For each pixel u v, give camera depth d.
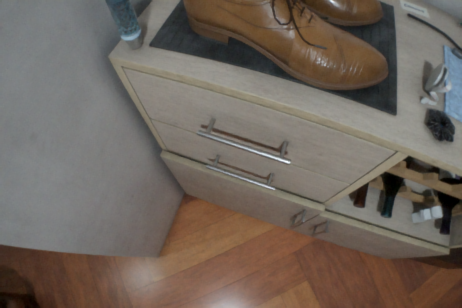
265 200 0.756
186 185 0.962
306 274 1.060
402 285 1.022
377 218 0.686
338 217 0.700
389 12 0.421
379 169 0.403
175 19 0.401
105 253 0.607
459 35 0.417
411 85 0.361
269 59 0.368
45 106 0.312
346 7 0.375
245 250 1.102
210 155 0.631
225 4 0.307
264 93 0.350
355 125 0.333
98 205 0.523
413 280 1.027
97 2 0.332
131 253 0.777
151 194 0.805
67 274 1.044
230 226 1.141
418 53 0.388
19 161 0.293
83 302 1.000
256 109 0.380
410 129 0.332
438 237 0.658
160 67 0.368
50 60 0.294
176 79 0.378
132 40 0.361
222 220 1.151
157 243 1.016
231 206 1.027
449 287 0.999
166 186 0.921
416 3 0.446
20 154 0.292
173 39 0.384
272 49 0.331
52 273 1.041
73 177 0.418
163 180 0.873
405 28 0.411
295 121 0.371
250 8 0.299
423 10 0.438
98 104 0.428
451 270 1.030
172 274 1.062
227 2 0.304
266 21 0.306
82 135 0.411
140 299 1.018
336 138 0.371
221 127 0.473
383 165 0.387
